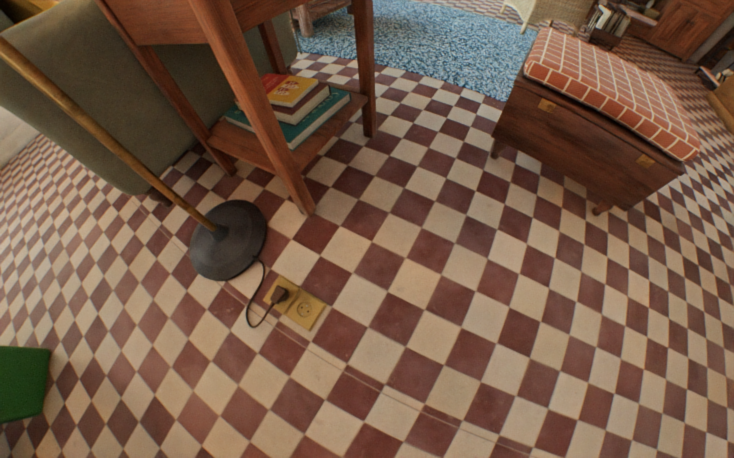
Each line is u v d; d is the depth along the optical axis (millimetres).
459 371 482
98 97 350
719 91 1066
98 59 314
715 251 563
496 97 918
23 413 331
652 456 328
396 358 502
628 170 454
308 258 615
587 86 395
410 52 1111
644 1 1580
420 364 494
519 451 386
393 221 657
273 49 628
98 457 348
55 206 758
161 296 566
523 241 619
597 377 439
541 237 623
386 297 566
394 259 609
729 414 329
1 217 756
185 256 623
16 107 232
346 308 556
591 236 618
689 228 614
